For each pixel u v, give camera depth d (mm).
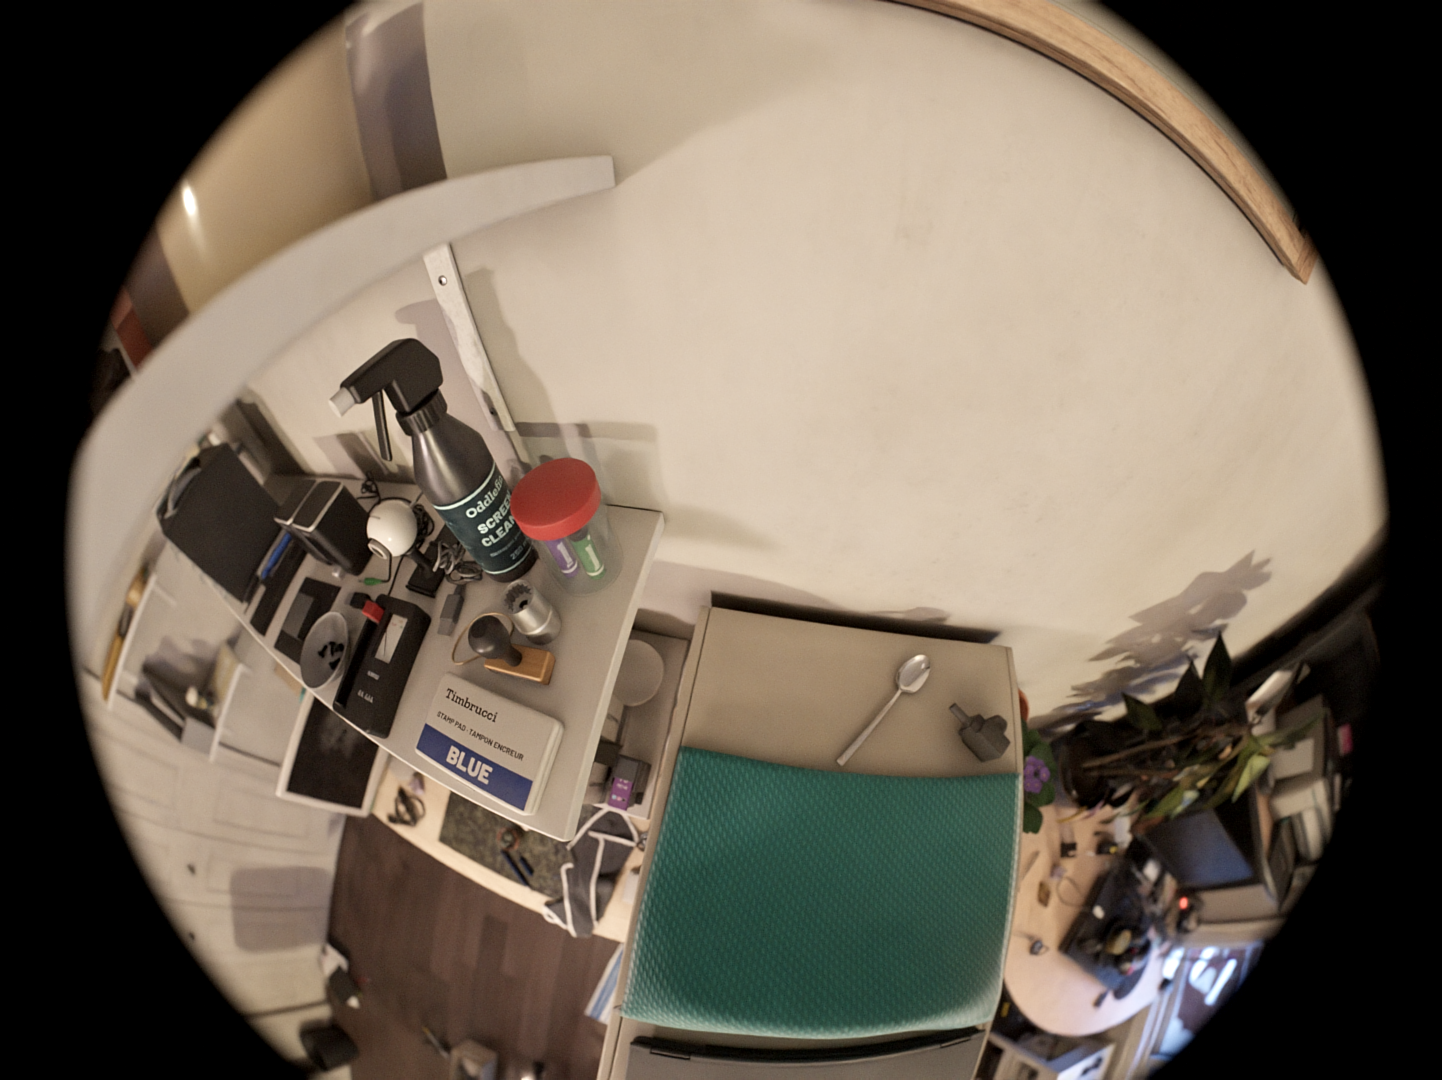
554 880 640
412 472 340
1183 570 227
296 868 657
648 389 228
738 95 85
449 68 51
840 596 388
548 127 96
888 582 353
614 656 255
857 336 176
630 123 98
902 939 199
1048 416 176
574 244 152
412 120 70
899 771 310
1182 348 98
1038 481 217
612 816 740
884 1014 140
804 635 392
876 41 52
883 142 92
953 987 150
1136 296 95
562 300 180
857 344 180
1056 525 243
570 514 211
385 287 161
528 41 52
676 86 82
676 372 215
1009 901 211
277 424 290
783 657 379
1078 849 587
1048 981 370
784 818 284
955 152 85
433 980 715
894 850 263
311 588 270
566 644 258
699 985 174
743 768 309
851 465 250
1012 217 99
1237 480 128
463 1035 561
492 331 198
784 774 306
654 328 192
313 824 861
